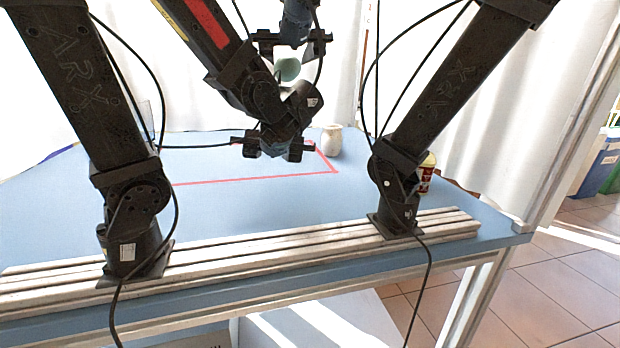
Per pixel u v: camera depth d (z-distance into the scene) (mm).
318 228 397
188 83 959
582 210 2197
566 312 1260
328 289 390
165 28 865
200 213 477
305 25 425
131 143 248
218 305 341
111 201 250
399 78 859
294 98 361
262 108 319
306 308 986
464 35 258
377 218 404
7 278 290
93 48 208
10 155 594
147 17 843
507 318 1219
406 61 826
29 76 684
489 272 494
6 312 270
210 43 265
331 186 599
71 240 396
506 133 522
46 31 188
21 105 645
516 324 1192
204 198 529
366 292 1065
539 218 443
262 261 332
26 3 177
